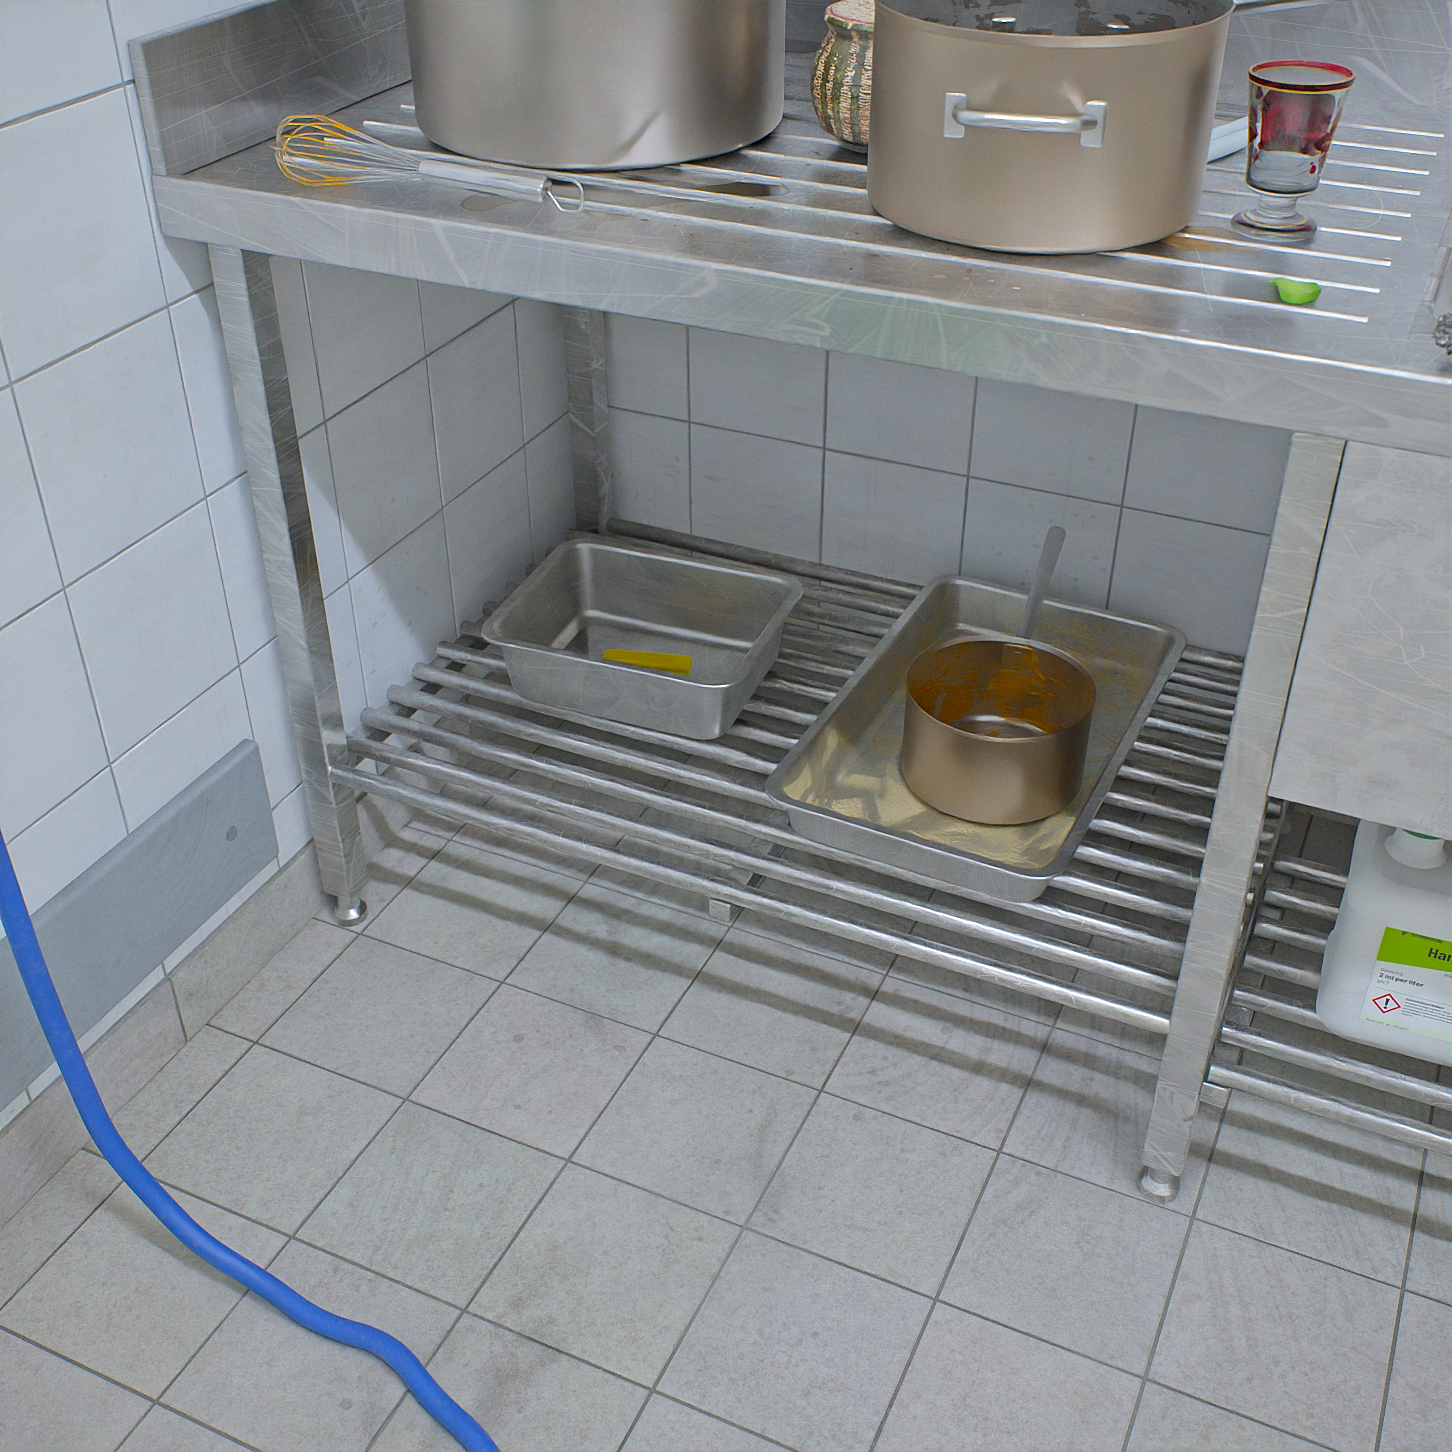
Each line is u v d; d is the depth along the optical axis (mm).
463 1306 1597
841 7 1536
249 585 1792
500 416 2178
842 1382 1528
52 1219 1683
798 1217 1680
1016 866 1650
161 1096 1817
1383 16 1678
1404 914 1493
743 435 2285
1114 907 2062
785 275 1295
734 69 1517
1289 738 1333
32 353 1445
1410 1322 1577
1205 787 1869
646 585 2116
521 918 2051
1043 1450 1473
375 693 2067
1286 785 1357
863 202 1456
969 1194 1703
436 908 2067
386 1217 1683
